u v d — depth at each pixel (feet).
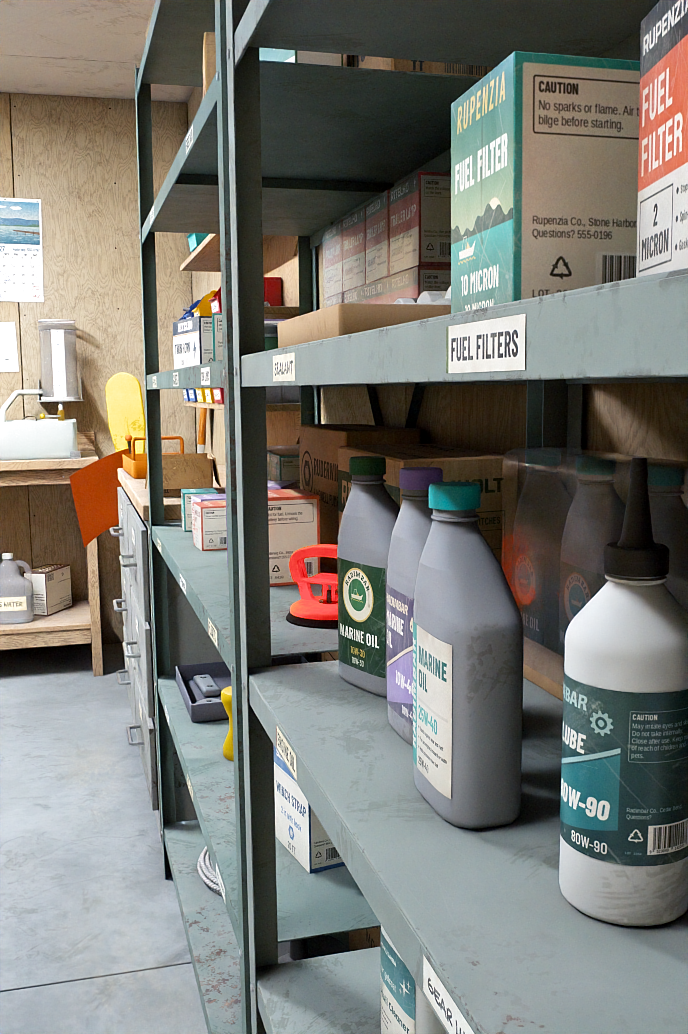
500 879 2.018
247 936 3.871
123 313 14.474
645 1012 1.574
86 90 13.650
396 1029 3.101
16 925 7.080
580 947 1.764
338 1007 3.487
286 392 7.928
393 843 2.186
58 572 13.958
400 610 2.774
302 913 4.128
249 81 3.330
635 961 1.717
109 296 14.390
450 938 1.801
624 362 1.057
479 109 1.787
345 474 4.745
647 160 1.476
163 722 7.690
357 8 2.982
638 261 1.529
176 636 7.772
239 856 3.856
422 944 1.796
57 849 8.275
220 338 4.877
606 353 1.092
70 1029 5.902
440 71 3.972
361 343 1.987
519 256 1.672
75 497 11.936
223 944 6.066
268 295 8.428
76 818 8.882
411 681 2.725
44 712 11.844
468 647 2.175
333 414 7.247
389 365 1.823
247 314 3.429
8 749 10.617
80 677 13.290
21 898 7.464
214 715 6.543
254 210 3.390
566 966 1.706
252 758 3.638
